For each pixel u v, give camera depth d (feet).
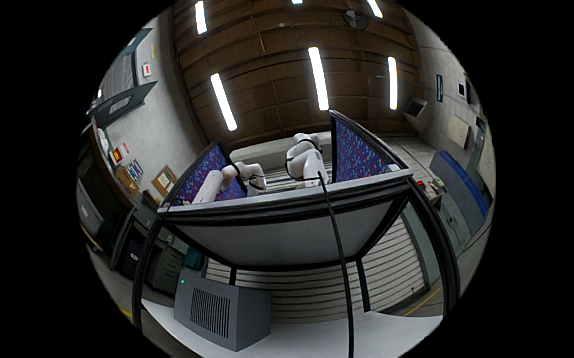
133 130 2.999
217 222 1.105
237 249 1.985
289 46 5.508
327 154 7.228
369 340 0.330
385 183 0.939
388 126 9.023
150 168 4.468
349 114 8.817
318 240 1.660
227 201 1.187
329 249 1.977
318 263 2.651
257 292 1.247
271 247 1.823
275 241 1.654
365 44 4.484
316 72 5.466
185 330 0.361
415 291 1.453
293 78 7.219
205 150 2.822
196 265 3.891
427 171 4.839
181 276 1.036
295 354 0.403
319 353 0.371
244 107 8.579
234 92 7.169
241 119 9.214
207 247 2.123
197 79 6.431
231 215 1.082
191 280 1.008
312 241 1.675
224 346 0.366
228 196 3.798
